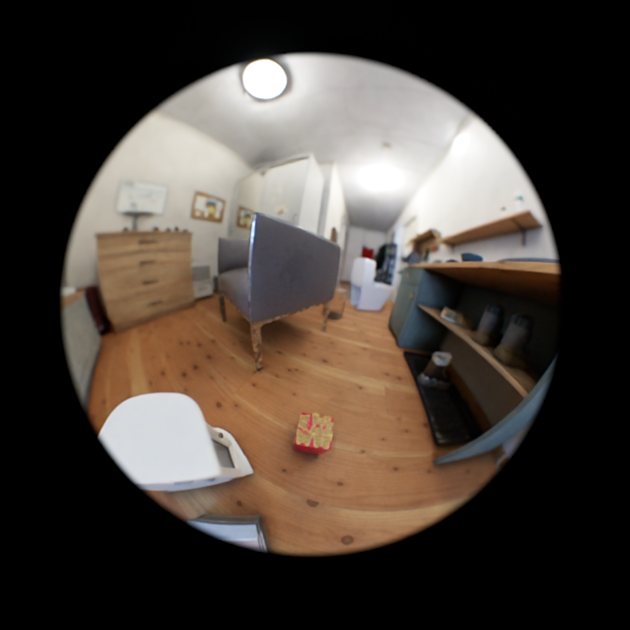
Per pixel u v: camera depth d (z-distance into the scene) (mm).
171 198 557
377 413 373
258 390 444
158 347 410
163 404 95
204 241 1234
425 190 959
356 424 335
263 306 469
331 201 1558
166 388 251
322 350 798
